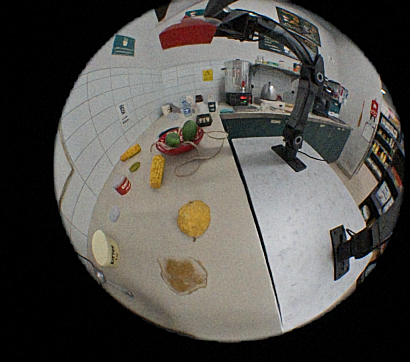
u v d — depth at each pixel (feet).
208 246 0.576
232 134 3.106
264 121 2.963
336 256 0.408
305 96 0.866
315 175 1.234
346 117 3.726
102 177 0.876
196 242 0.592
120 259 0.326
